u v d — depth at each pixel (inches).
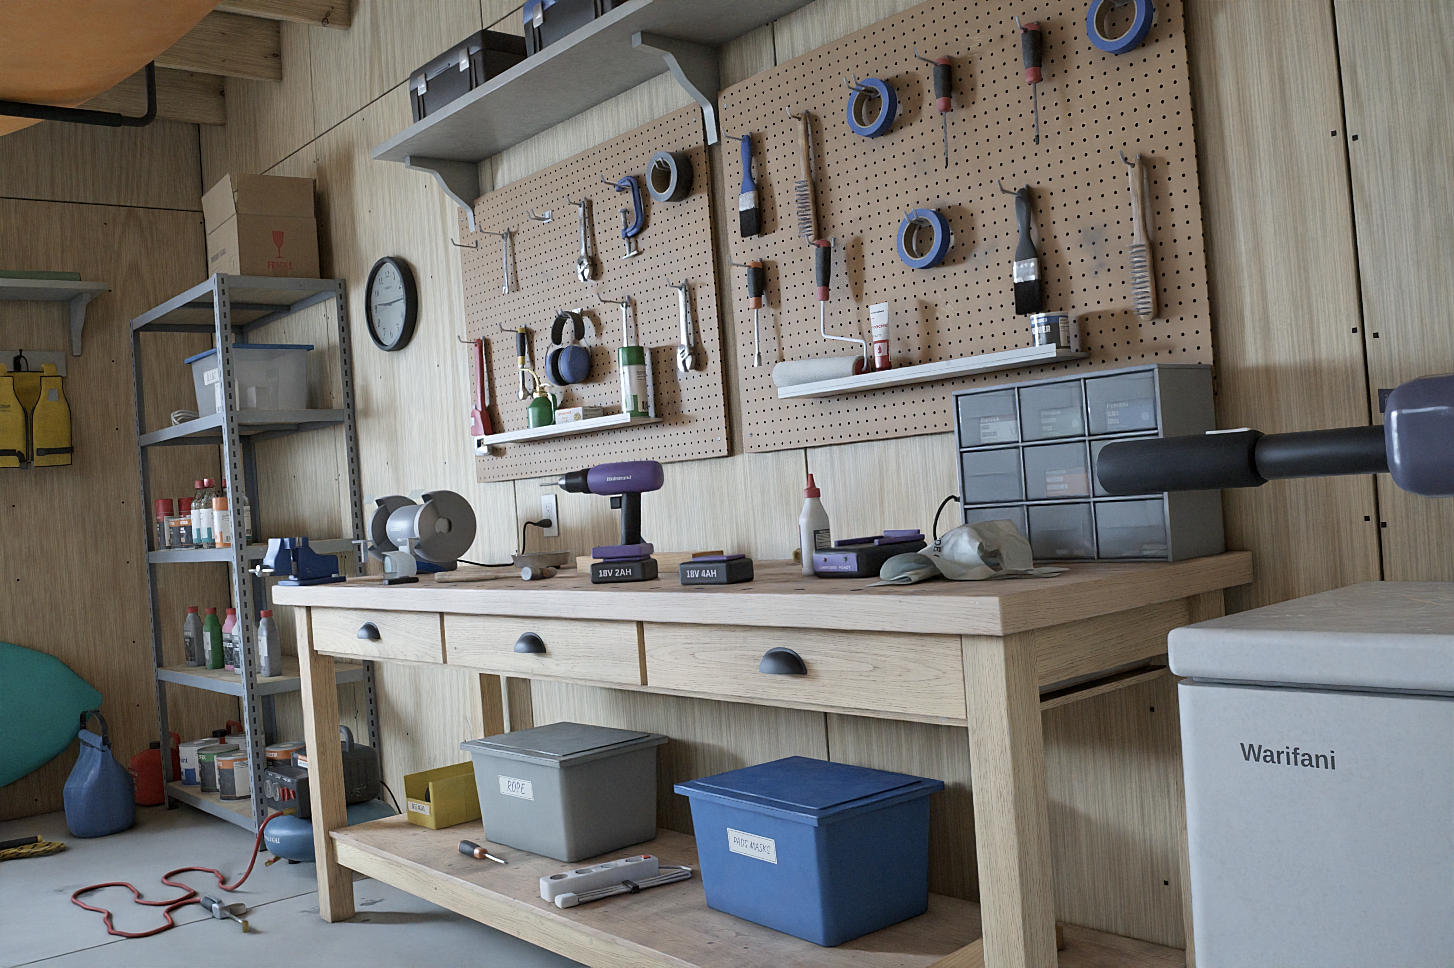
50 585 199.47
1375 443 30.63
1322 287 75.92
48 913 142.68
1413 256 71.82
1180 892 85.18
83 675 201.89
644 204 123.64
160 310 183.50
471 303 149.31
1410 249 71.92
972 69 93.40
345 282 176.83
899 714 72.68
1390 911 51.28
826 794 92.49
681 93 120.05
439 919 132.26
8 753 186.88
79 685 195.42
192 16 104.34
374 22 166.59
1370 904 51.89
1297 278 77.05
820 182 105.72
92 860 165.66
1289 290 77.47
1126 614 74.66
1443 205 70.41
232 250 172.89
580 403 133.56
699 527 121.46
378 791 156.11
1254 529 80.04
